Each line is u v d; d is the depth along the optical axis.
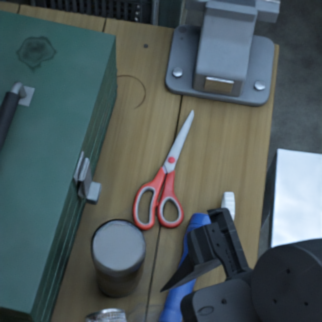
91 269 1.019
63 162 0.904
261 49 1.173
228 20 1.086
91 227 1.046
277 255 0.463
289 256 0.457
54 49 0.974
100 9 1.638
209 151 1.106
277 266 0.463
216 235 0.585
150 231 1.047
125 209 1.060
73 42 0.980
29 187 0.887
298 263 0.452
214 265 0.620
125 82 1.152
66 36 0.984
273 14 1.075
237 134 1.121
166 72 1.149
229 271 0.579
